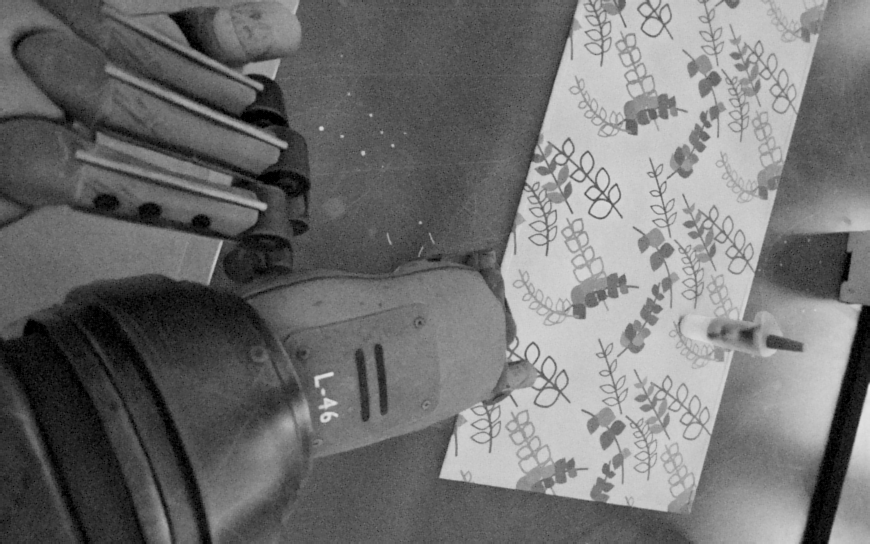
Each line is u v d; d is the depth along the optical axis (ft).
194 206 0.258
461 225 1.012
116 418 0.178
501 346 0.416
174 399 0.186
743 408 1.326
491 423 1.057
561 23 1.064
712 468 1.300
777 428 1.377
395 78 0.946
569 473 1.135
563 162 1.079
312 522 0.943
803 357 1.397
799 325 1.383
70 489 0.166
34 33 0.217
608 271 1.138
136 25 0.260
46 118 0.210
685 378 1.240
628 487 1.198
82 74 0.215
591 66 1.089
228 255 0.387
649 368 1.198
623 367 1.170
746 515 1.355
